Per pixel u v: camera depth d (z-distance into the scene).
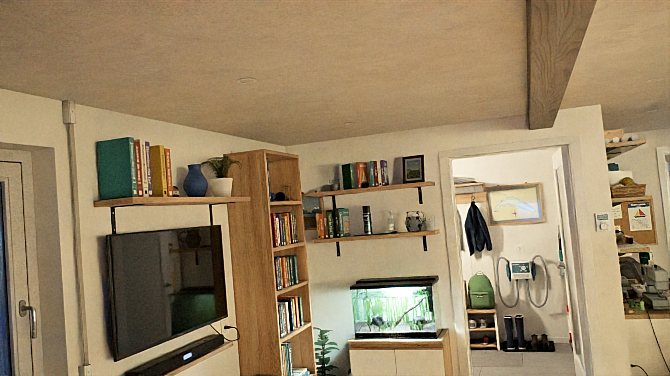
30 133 2.244
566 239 4.516
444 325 4.163
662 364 3.996
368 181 4.383
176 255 2.945
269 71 2.231
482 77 2.680
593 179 3.849
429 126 4.198
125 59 1.912
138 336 2.606
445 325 4.160
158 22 1.595
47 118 2.332
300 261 4.049
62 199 2.364
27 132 2.230
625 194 4.004
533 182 6.379
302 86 2.540
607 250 3.810
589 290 3.830
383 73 2.429
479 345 6.230
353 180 4.424
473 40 2.049
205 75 2.207
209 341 3.110
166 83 2.277
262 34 1.777
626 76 2.961
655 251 5.957
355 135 4.337
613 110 4.205
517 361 5.667
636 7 1.835
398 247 4.291
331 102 2.964
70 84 2.166
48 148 2.359
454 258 4.137
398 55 2.162
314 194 4.295
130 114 2.821
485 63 2.410
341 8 1.611
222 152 3.657
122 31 1.642
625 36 2.175
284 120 3.388
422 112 3.538
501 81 2.810
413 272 4.249
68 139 2.428
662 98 3.828
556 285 6.274
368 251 4.370
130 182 2.498
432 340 3.824
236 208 3.614
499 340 6.206
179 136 3.216
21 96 2.221
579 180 3.866
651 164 5.987
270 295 3.521
